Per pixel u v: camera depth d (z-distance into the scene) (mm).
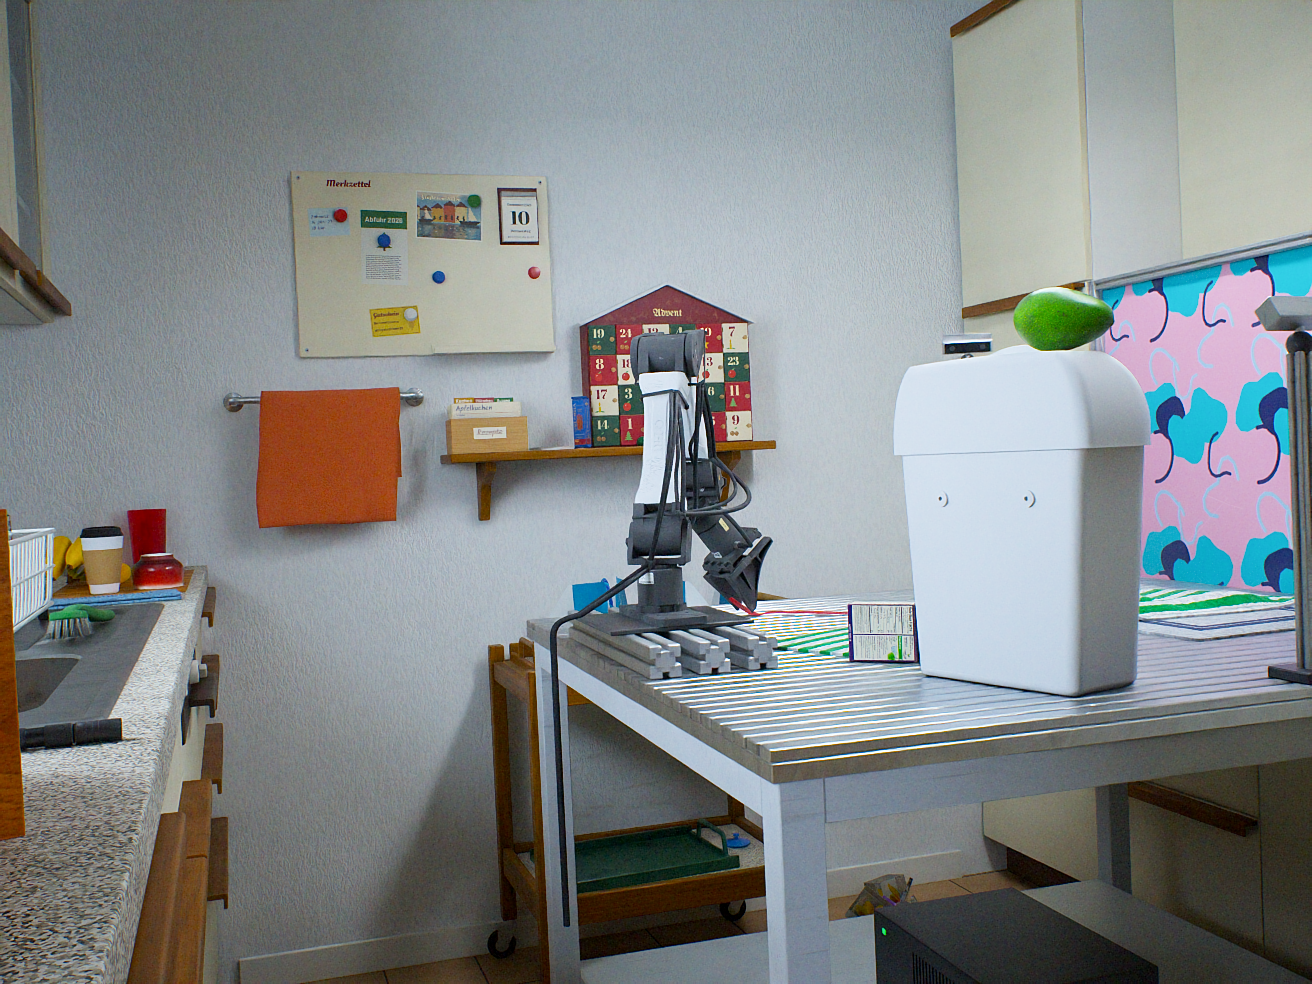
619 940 2986
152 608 1843
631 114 3042
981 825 3341
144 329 2724
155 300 2730
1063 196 2874
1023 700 1346
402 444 2888
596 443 2939
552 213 2986
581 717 3017
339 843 2853
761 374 3146
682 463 1796
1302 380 1372
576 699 2548
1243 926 2461
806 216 3179
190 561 2755
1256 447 2170
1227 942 2207
